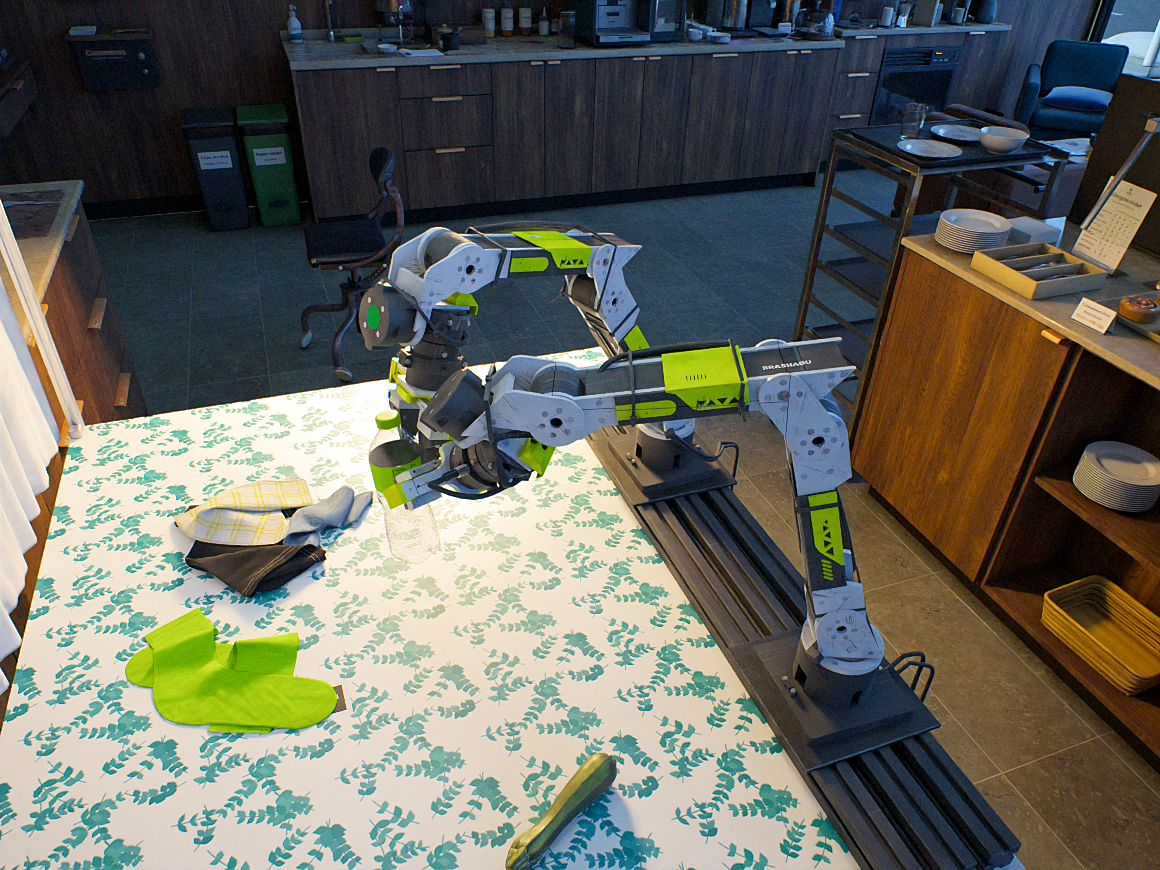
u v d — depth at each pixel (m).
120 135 4.521
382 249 3.089
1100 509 1.982
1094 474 1.966
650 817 0.923
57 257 2.037
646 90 4.793
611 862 0.880
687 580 1.186
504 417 0.770
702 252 4.556
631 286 4.161
